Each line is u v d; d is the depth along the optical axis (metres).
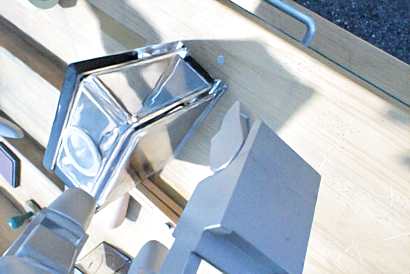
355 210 0.312
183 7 0.327
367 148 0.282
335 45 0.788
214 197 0.075
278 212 0.075
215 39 0.322
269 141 0.082
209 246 0.067
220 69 0.333
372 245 0.317
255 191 0.073
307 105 0.297
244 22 0.298
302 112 0.302
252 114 0.113
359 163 0.291
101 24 0.401
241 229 0.066
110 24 0.393
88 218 0.159
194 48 0.340
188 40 0.340
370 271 0.330
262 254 0.068
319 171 0.317
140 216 0.529
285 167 0.082
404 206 0.285
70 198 0.159
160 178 0.459
